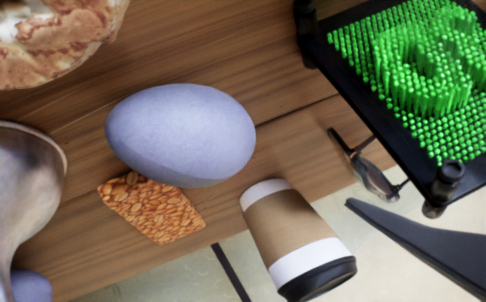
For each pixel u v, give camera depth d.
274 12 0.248
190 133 0.229
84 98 0.246
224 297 1.259
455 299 1.222
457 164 0.188
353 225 1.362
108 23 0.176
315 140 0.394
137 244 0.430
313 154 0.416
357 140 0.428
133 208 0.337
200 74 0.268
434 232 0.103
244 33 0.254
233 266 1.336
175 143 0.228
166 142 0.227
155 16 0.219
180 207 0.366
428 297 1.235
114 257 0.435
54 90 0.232
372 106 0.236
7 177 0.227
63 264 0.405
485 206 1.346
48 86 0.228
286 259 0.375
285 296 0.379
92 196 0.330
